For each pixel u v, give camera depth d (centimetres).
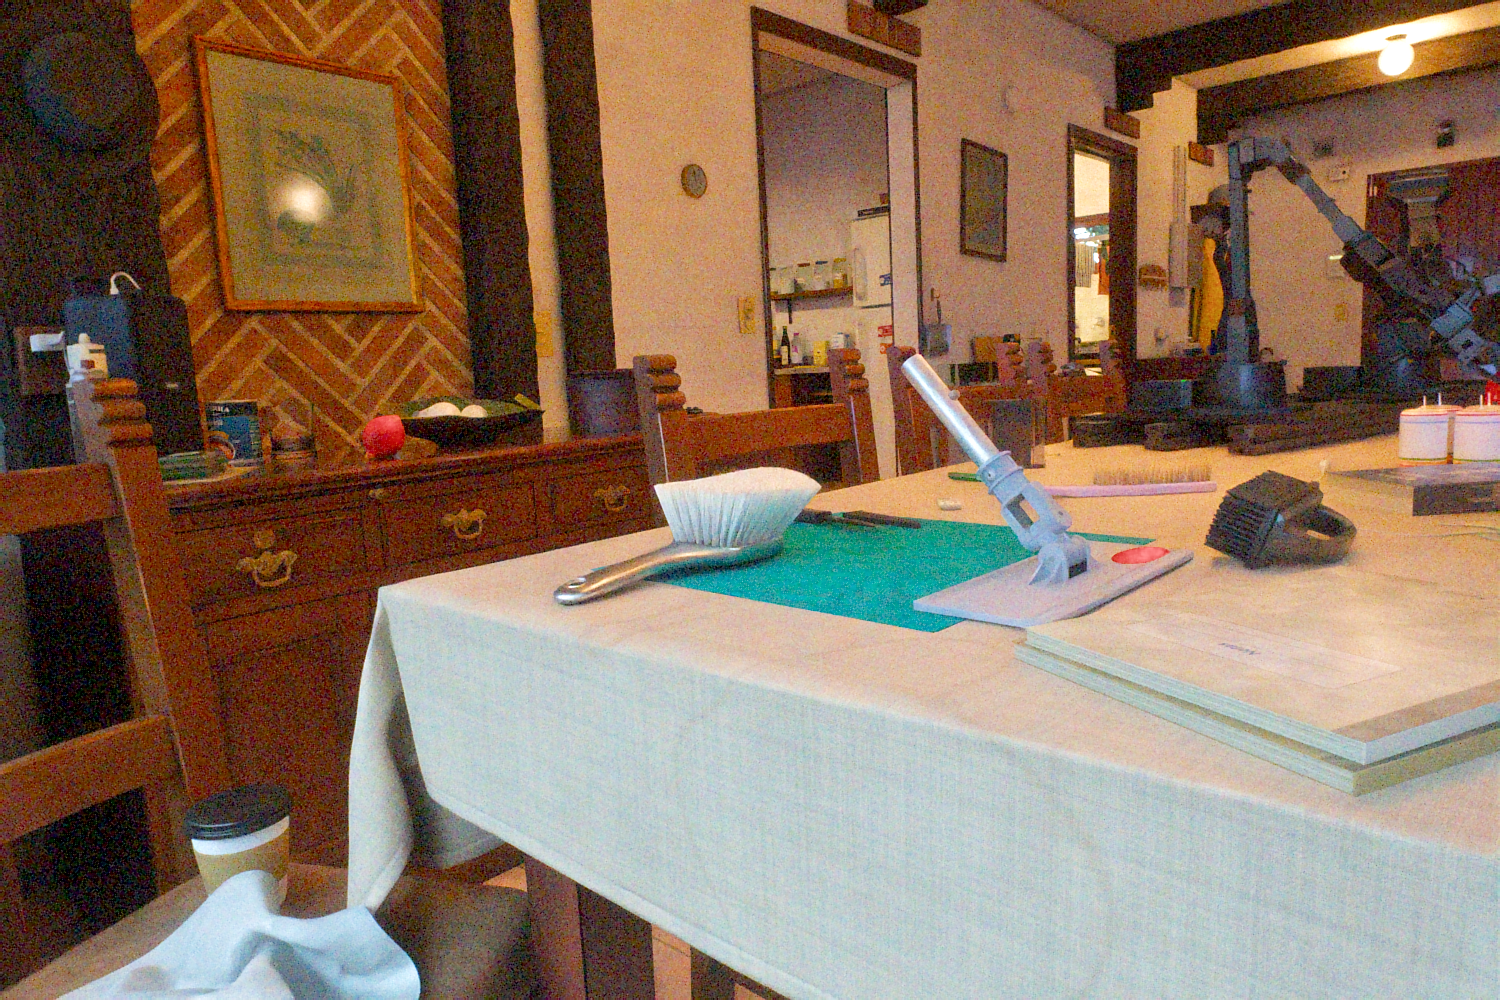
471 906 86.9
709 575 78.6
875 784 47.6
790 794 51.4
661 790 58.7
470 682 72.3
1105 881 40.0
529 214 261.9
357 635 160.2
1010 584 67.8
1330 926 34.5
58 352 170.4
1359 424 160.1
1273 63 595.4
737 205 322.4
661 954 154.7
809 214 601.2
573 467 191.4
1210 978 37.7
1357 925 33.9
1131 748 40.9
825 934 51.3
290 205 212.6
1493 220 638.5
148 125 180.5
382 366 231.8
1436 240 171.5
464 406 211.3
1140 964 39.5
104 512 93.6
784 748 51.2
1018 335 431.7
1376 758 36.2
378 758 78.1
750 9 321.7
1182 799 37.3
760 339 334.5
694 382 311.9
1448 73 562.0
